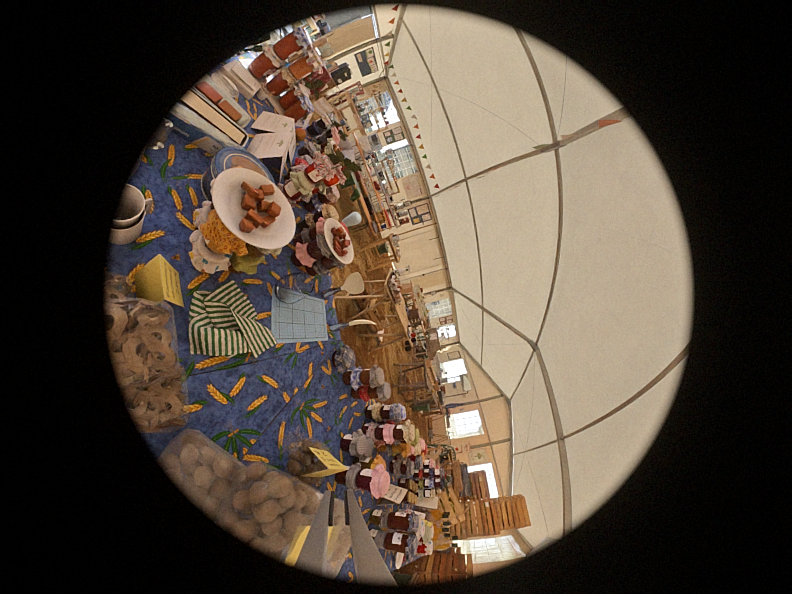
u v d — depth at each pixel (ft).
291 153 1.537
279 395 0.962
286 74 0.823
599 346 3.170
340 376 1.812
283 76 0.830
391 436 1.587
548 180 4.531
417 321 7.708
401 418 2.018
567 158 3.128
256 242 0.633
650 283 1.320
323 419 1.277
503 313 12.397
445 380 20.443
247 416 0.653
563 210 4.602
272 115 1.069
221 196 0.432
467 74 3.748
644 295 1.511
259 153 0.951
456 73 4.095
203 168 0.542
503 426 12.982
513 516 2.669
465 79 4.071
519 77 2.313
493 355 16.532
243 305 0.899
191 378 0.429
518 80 2.449
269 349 1.032
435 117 7.925
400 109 10.284
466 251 14.270
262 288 1.108
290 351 1.235
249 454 0.523
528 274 8.251
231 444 0.463
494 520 2.803
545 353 7.818
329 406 1.434
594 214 2.877
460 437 13.883
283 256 1.414
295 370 1.215
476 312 17.354
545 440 5.451
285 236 0.857
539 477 4.355
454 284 20.387
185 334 0.466
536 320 8.786
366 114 9.872
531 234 6.895
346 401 1.732
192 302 0.525
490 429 13.347
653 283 1.235
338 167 1.401
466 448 12.379
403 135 11.990
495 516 2.974
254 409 0.722
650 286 1.324
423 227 17.392
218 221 0.447
